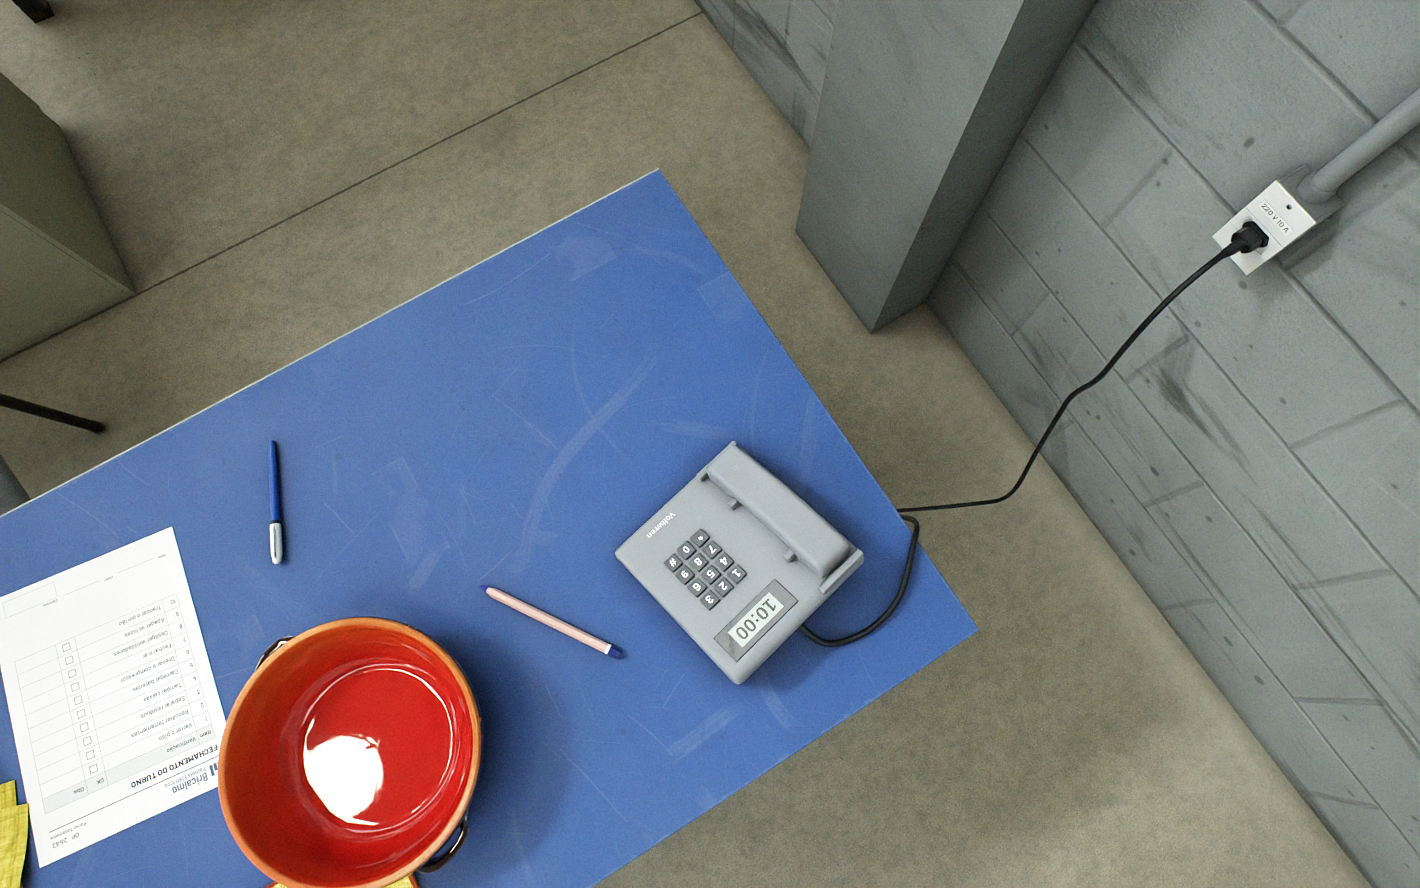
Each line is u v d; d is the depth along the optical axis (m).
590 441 0.983
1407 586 1.072
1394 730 1.235
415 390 1.002
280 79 2.025
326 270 1.871
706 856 1.518
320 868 0.797
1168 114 1.017
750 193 1.930
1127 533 1.604
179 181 1.940
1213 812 1.539
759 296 1.852
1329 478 1.092
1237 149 0.959
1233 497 1.278
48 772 0.873
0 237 1.555
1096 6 1.028
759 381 1.005
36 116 1.883
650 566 0.909
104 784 0.870
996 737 1.579
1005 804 1.544
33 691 0.897
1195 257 1.097
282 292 1.855
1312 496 1.134
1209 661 1.581
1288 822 1.535
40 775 0.872
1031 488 1.723
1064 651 1.626
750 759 0.879
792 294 1.853
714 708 0.895
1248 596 1.372
